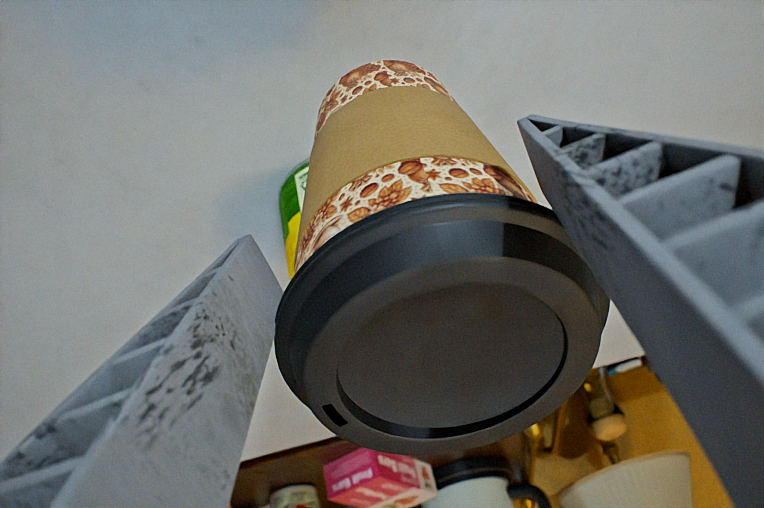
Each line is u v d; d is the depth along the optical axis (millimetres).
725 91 406
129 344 117
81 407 98
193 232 406
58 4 276
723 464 65
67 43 291
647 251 67
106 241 396
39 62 295
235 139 355
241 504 1005
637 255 70
